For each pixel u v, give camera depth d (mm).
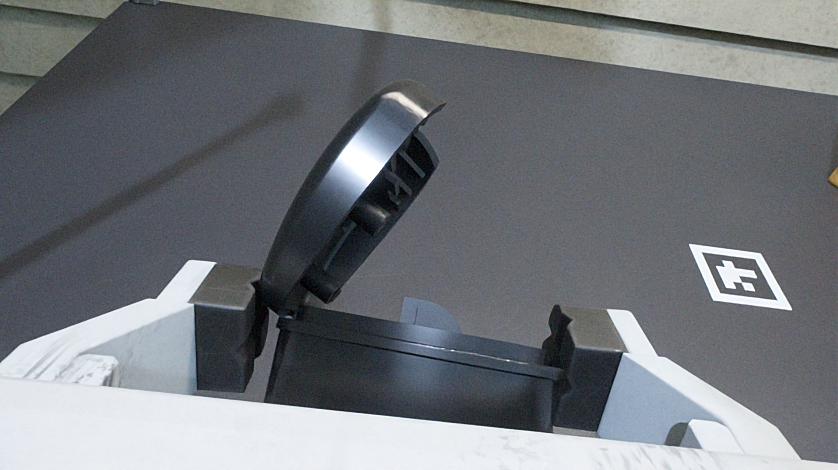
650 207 554
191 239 441
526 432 67
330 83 646
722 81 797
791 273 509
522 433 67
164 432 58
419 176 144
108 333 84
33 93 554
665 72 793
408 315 106
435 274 449
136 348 88
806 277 508
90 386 64
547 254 484
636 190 572
